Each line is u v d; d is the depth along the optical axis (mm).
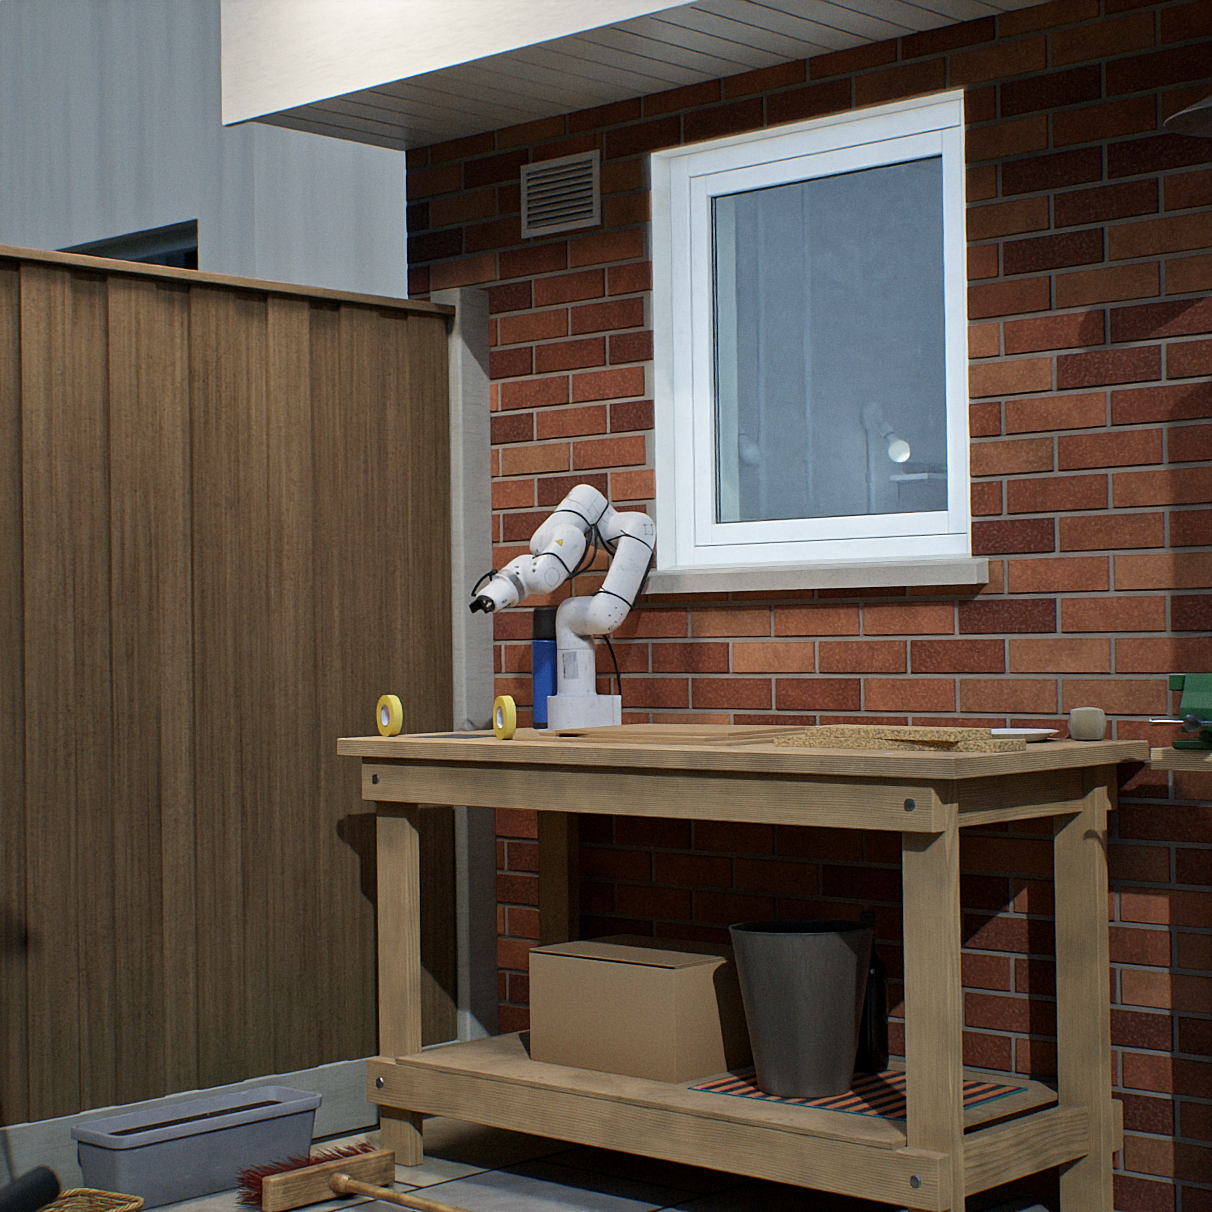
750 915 4684
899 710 4431
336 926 4883
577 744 4203
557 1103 4209
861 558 4561
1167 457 4042
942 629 4362
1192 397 4005
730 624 4721
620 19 4195
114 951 4456
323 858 4860
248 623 4723
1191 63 4006
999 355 4279
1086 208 4149
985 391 4296
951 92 4363
